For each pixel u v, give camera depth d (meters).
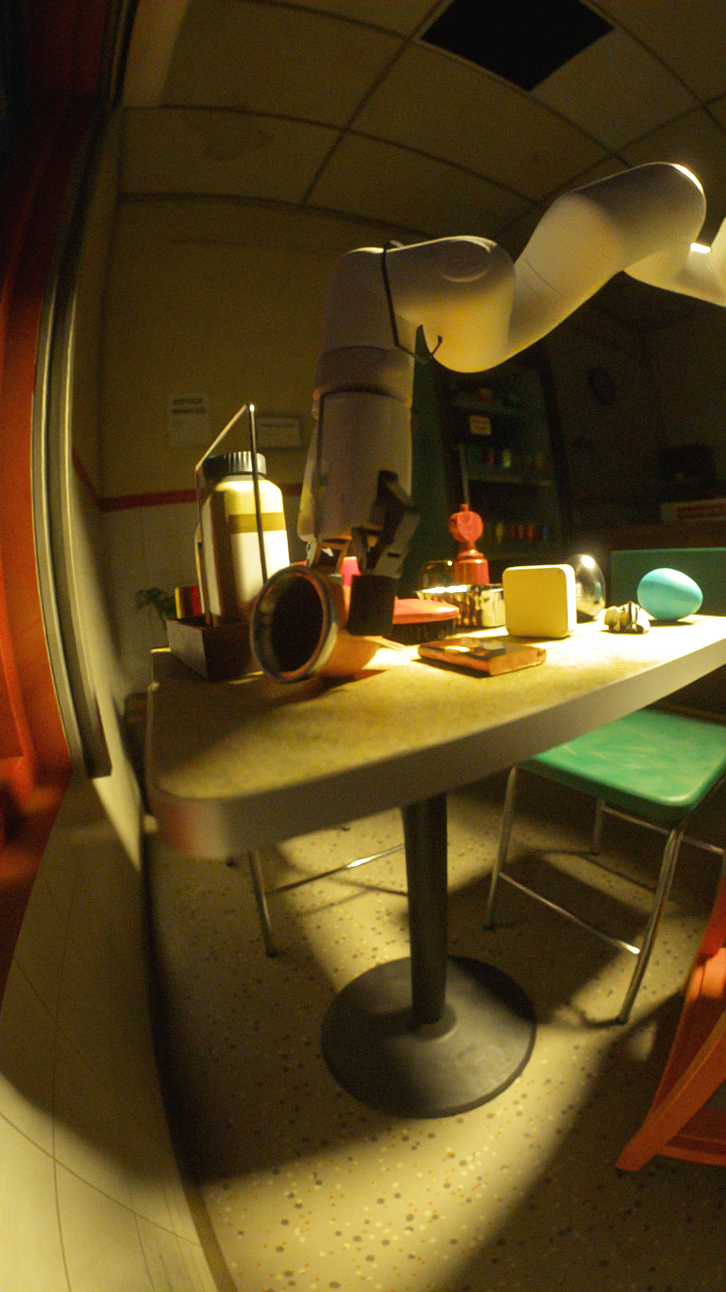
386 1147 0.415
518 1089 0.485
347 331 0.279
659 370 3.069
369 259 0.266
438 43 0.650
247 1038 0.655
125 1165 0.213
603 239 0.232
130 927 0.749
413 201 1.757
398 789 0.194
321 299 1.923
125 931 0.695
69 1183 0.127
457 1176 0.344
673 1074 0.337
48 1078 0.205
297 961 0.873
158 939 0.935
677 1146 0.224
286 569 0.313
